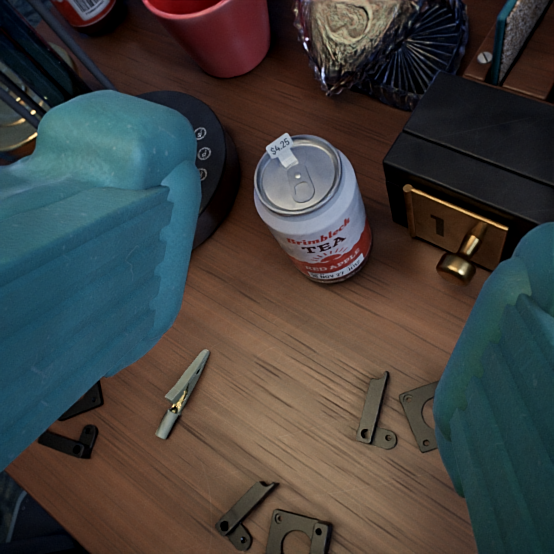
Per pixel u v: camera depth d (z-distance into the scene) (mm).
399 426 386
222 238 475
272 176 340
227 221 480
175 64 557
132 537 413
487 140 337
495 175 329
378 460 382
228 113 518
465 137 342
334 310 426
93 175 60
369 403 384
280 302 441
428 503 365
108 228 54
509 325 60
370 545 367
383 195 446
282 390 417
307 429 403
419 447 373
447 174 337
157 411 441
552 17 404
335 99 489
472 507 57
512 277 63
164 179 64
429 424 381
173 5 508
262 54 518
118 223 55
